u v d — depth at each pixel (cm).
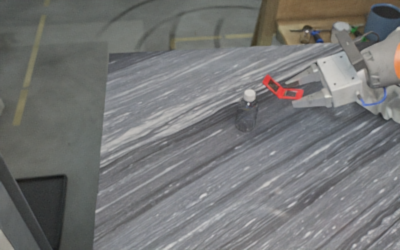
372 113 125.5
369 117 124.2
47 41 305.0
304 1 213.5
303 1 213.4
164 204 99.7
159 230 94.5
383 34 198.3
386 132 119.7
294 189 104.0
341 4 218.4
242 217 97.7
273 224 96.6
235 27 327.0
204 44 308.5
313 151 113.6
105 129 117.3
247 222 96.7
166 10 342.9
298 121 122.0
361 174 108.2
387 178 107.4
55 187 210.1
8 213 83.6
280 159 111.1
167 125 119.2
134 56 143.1
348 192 103.8
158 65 139.8
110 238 92.7
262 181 105.6
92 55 294.2
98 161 224.1
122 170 106.8
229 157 111.1
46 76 275.5
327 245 93.0
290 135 117.7
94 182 213.9
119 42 306.9
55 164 221.7
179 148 112.9
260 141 115.7
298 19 220.6
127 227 94.9
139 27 322.7
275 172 107.8
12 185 96.6
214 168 108.2
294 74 138.4
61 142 233.3
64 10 337.9
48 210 200.2
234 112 124.0
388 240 94.4
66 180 211.6
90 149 230.1
